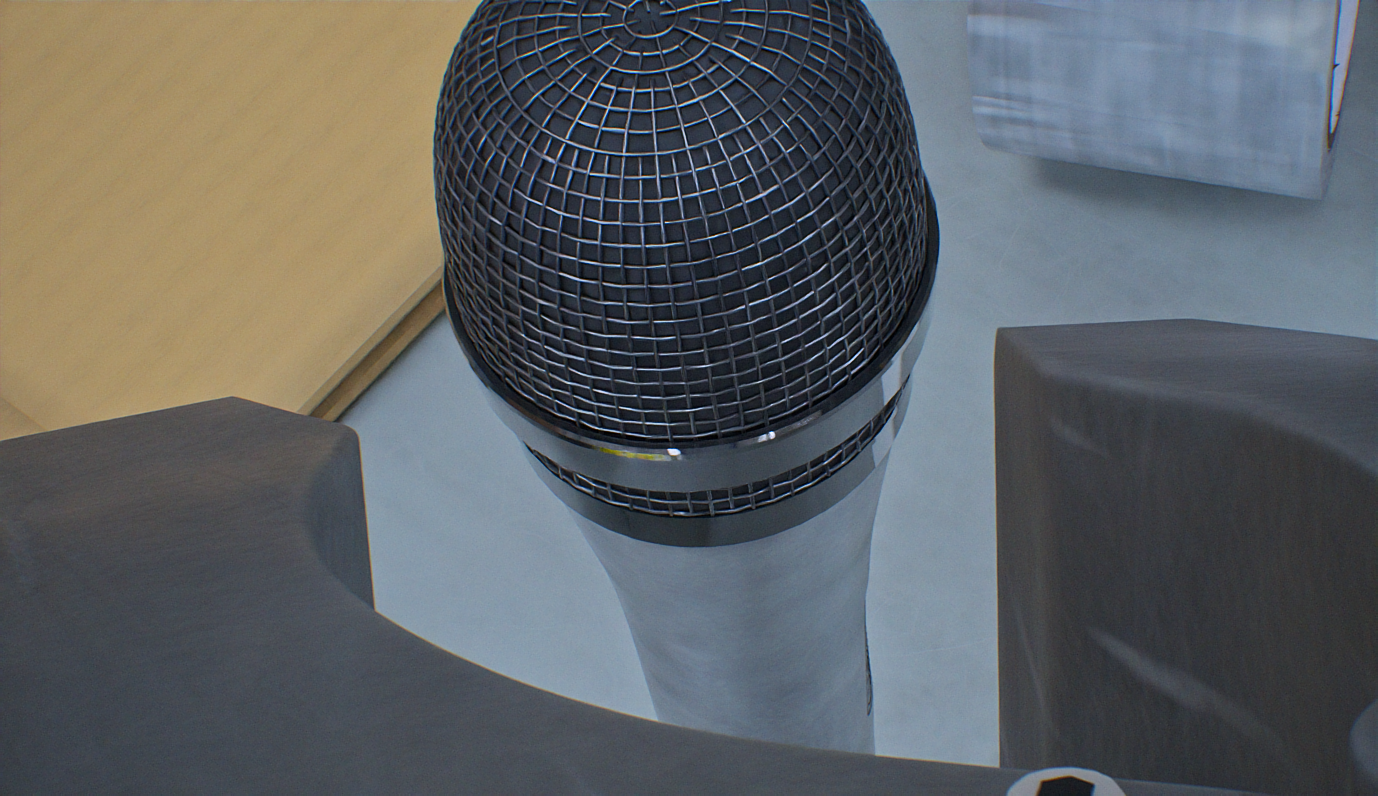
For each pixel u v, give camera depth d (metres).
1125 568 0.136
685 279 0.258
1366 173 0.473
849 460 0.289
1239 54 0.409
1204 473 0.128
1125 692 0.138
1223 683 0.129
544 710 0.094
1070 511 0.140
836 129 0.259
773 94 0.257
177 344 0.459
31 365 0.460
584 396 0.271
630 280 0.258
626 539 0.296
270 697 0.095
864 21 0.267
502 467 0.455
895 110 0.266
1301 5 0.402
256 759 0.091
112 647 0.100
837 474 0.288
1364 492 0.113
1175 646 0.133
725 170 0.255
